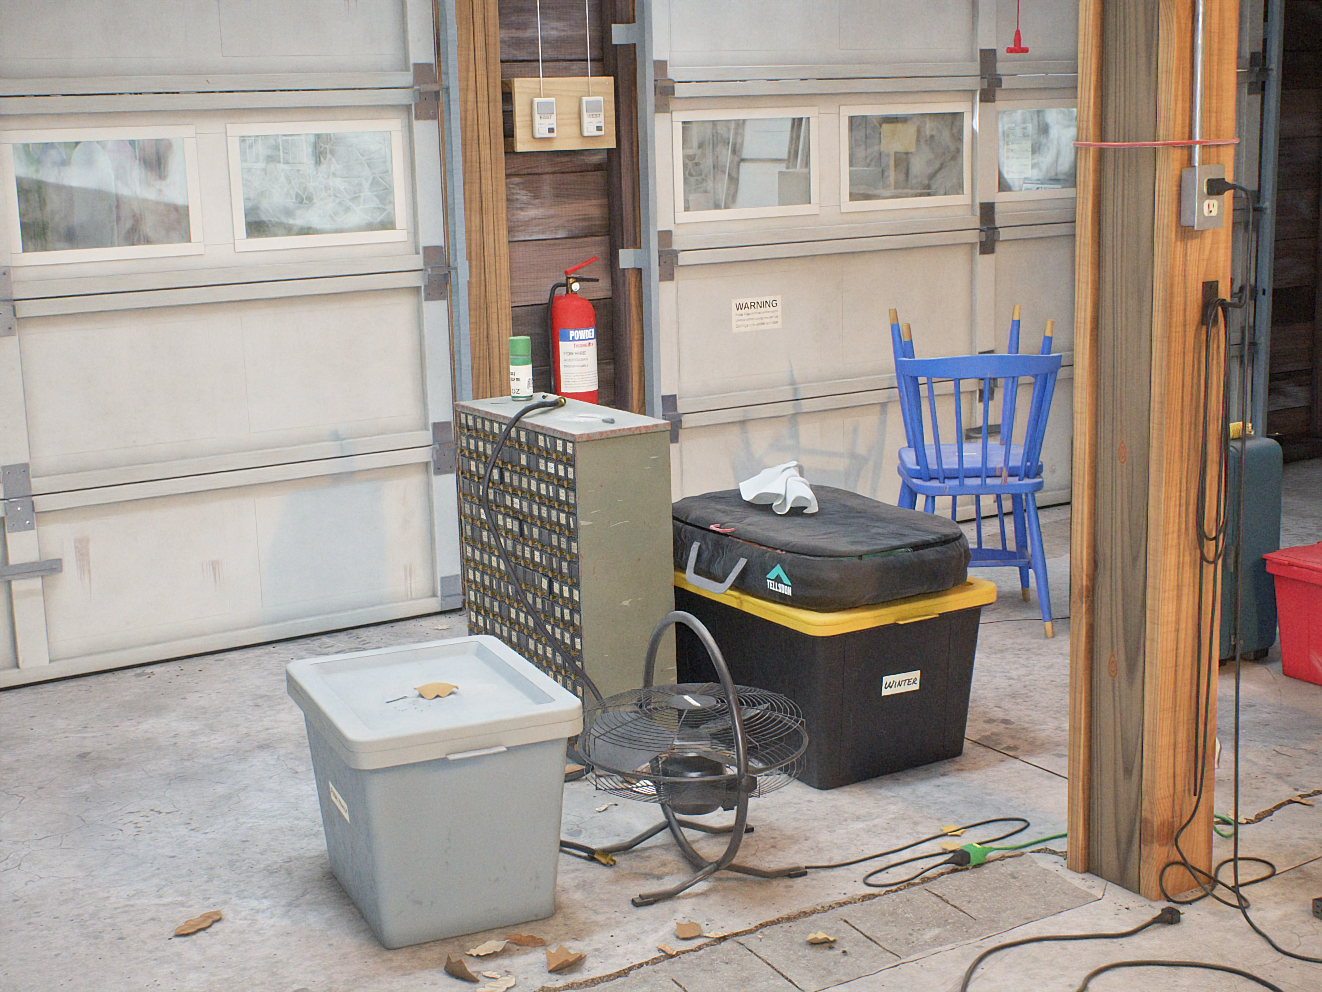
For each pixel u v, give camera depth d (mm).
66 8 5073
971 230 6773
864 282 6603
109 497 5300
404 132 5630
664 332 6168
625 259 6102
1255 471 5007
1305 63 7749
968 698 4456
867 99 6491
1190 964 3372
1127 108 3446
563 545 4446
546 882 3630
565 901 3732
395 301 5698
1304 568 4884
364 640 5637
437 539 5854
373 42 5536
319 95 5439
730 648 4495
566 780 4393
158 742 4764
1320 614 4884
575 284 5993
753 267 6353
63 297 5154
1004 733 4645
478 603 4893
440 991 3364
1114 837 3720
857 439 6693
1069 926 3552
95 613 5366
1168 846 3647
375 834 3462
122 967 3497
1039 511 7129
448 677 3808
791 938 3542
